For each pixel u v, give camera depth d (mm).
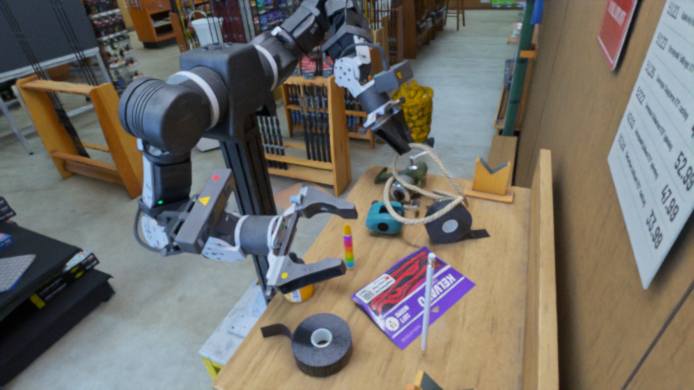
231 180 522
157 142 551
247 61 664
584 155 543
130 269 1990
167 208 664
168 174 604
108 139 2334
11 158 3287
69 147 2868
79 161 2613
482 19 7095
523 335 523
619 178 342
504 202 778
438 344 521
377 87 685
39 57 3223
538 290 471
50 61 3311
